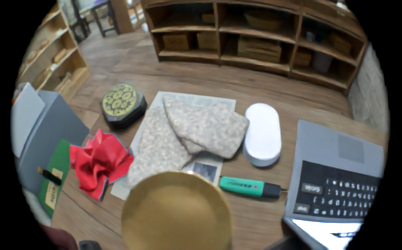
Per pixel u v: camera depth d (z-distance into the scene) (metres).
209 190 0.182
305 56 1.377
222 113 0.366
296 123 0.365
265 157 0.308
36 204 0.452
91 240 0.239
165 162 0.330
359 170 0.249
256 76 1.575
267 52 1.482
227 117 0.355
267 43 1.671
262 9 1.445
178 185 0.192
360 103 1.008
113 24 2.792
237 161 0.335
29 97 0.518
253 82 1.532
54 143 0.700
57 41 1.499
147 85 0.499
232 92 0.441
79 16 2.800
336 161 0.278
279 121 0.375
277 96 1.407
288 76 1.489
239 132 0.333
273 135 0.332
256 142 0.328
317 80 1.415
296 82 1.486
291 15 1.293
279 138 0.326
